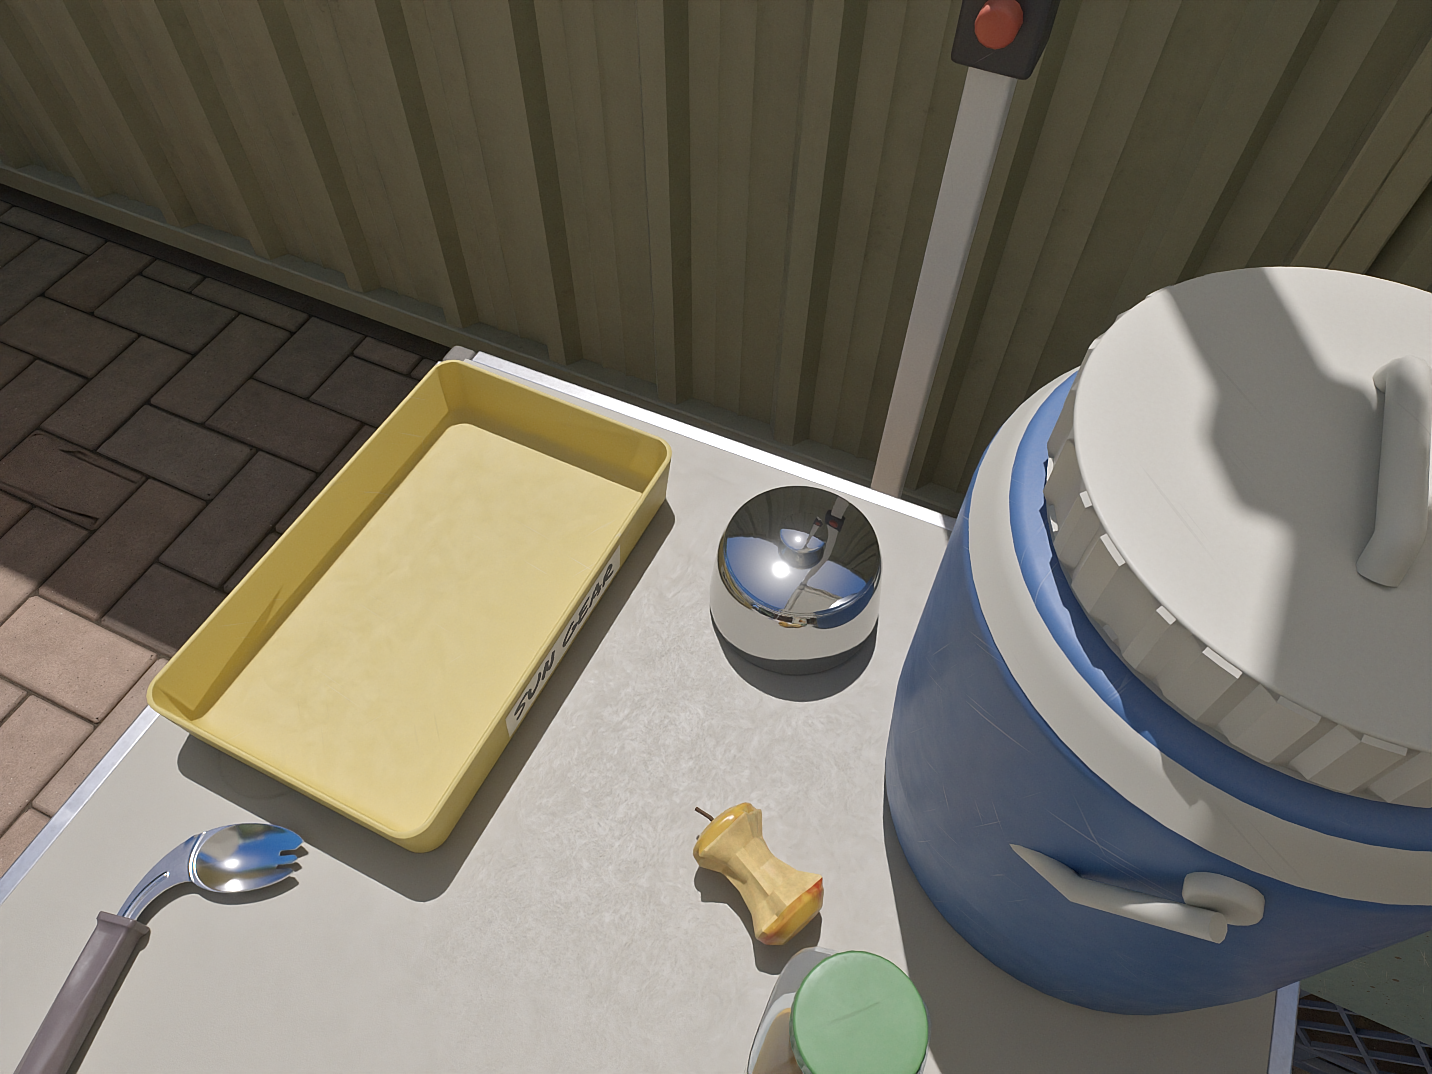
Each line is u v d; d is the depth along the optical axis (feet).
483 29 3.758
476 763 1.600
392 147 4.473
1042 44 1.680
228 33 4.362
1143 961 1.208
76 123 5.379
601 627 1.881
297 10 4.087
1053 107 3.059
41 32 4.908
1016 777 1.114
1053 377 3.865
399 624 1.861
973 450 4.358
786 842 1.655
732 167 3.754
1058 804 1.065
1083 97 2.999
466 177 4.407
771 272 4.075
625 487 2.054
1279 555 0.909
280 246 5.422
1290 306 1.100
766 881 1.512
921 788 1.411
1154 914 1.004
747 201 3.835
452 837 1.650
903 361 2.345
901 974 1.039
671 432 2.160
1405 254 2.878
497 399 2.094
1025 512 1.081
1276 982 1.215
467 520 2.000
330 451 5.048
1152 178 3.099
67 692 4.267
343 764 1.704
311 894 1.594
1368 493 0.952
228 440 5.078
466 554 1.953
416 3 3.801
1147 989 1.292
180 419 5.157
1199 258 3.211
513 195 4.377
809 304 4.013
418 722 1.750
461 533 1.981
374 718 1.753
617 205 4.158
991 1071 1.468
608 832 1.659
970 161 1.881
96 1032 1.475
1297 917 0.973
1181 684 0.902
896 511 2.050
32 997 1.500
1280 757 0.884
